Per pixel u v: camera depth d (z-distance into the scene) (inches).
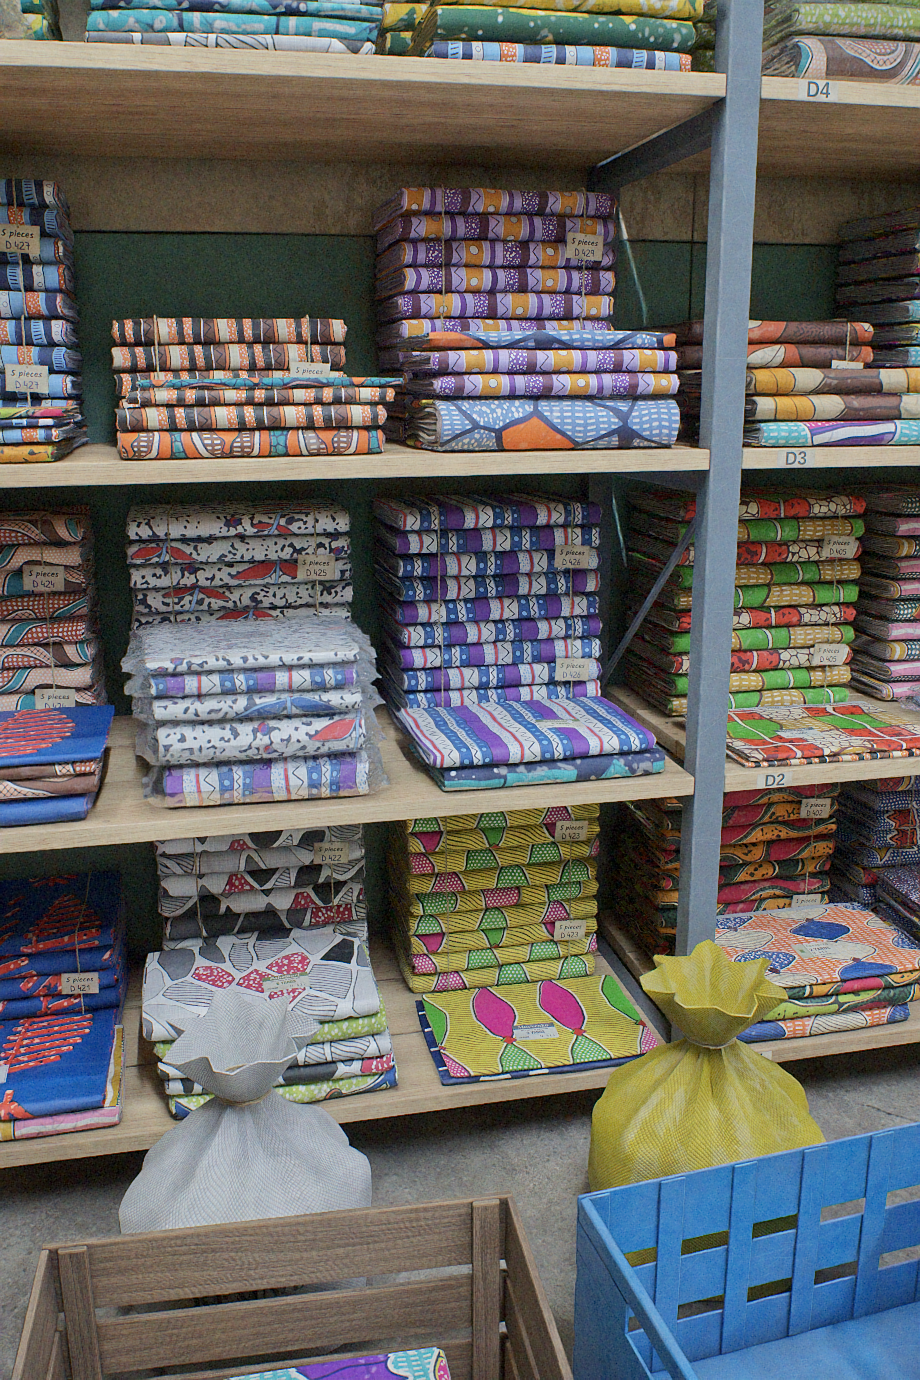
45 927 64.35
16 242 54.36
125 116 53.11
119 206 63.67
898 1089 68.91
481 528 64.06
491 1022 64.99
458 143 60.03
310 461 50.42
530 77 48.44
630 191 69.38
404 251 58.66
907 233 65.08
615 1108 53.74
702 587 56.09
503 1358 47.74
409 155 63.11
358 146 60.57
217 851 64.81
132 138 57.89
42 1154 55.74
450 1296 46.52
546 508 63.59
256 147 60.53
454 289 59.68
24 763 51.28
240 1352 45.58
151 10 45.41
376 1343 50.87
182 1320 44.77
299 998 58.27
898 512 68.63
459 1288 46.49
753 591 67.28
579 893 69.83
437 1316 46.66
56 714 58.15
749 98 50.50
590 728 59.16
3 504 66.19
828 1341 50.37
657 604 70.12
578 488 73.23
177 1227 46.09
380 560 68.59
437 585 63.07
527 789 56.73
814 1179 48.73
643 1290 40.80
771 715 66.33
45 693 59.73
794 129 56.93
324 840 65.21
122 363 57.11
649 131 57.36
